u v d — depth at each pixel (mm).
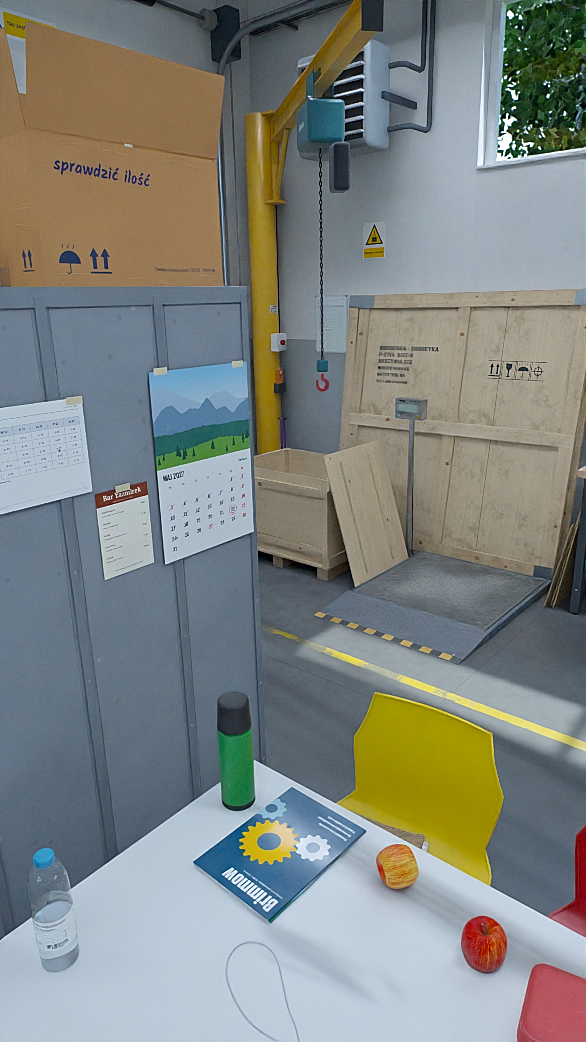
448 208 4747
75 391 1485
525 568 4675
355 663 3622
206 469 1814
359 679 3469
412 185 4871
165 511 1733
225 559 1942
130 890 1333
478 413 4804
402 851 1312
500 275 4633
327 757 2884
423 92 4656
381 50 4366
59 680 1591
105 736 1727
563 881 2246
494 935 1147
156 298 1595
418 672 3520
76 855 1727
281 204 5631
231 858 1390
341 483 4535
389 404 5254
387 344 5214
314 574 4812
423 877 1346
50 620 1543
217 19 5052
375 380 5312
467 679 3444
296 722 3129
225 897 1312
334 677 3493
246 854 1399
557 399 4452
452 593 4336
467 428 4844
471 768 1734
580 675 3454
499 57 4406
